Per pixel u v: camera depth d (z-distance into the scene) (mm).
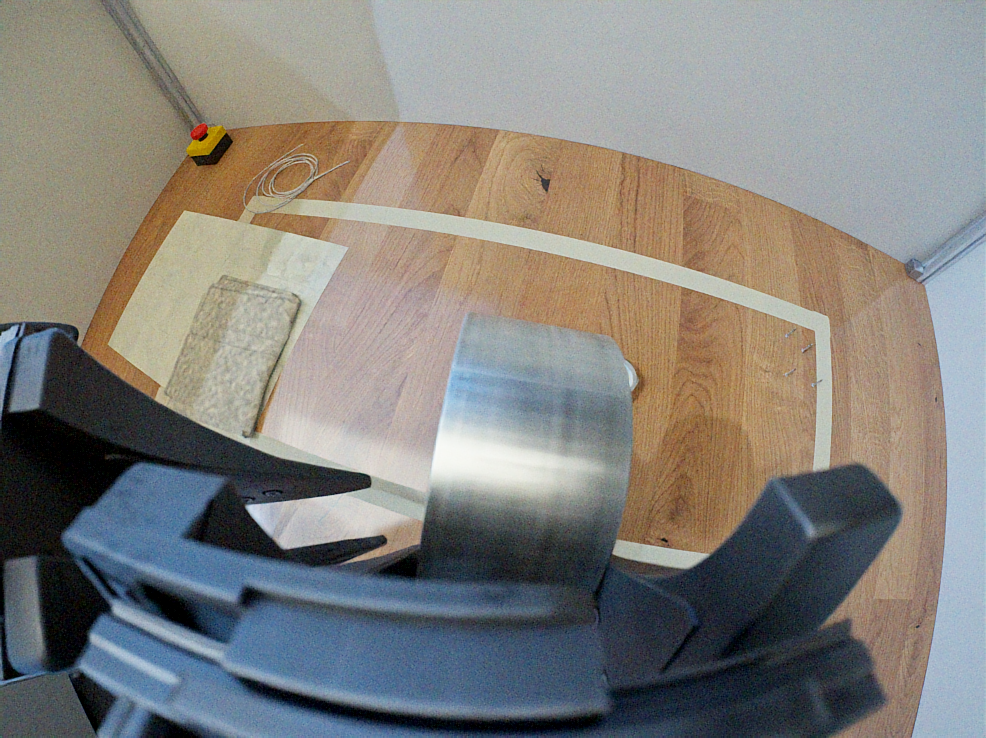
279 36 493
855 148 367
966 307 352
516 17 416
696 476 424
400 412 484
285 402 501
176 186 695
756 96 391
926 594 298
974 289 335
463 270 539
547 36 434
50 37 307
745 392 448
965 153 255
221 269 589
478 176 593
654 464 435
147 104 565
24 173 368
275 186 639
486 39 463
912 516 345
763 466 415
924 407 394
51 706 757
